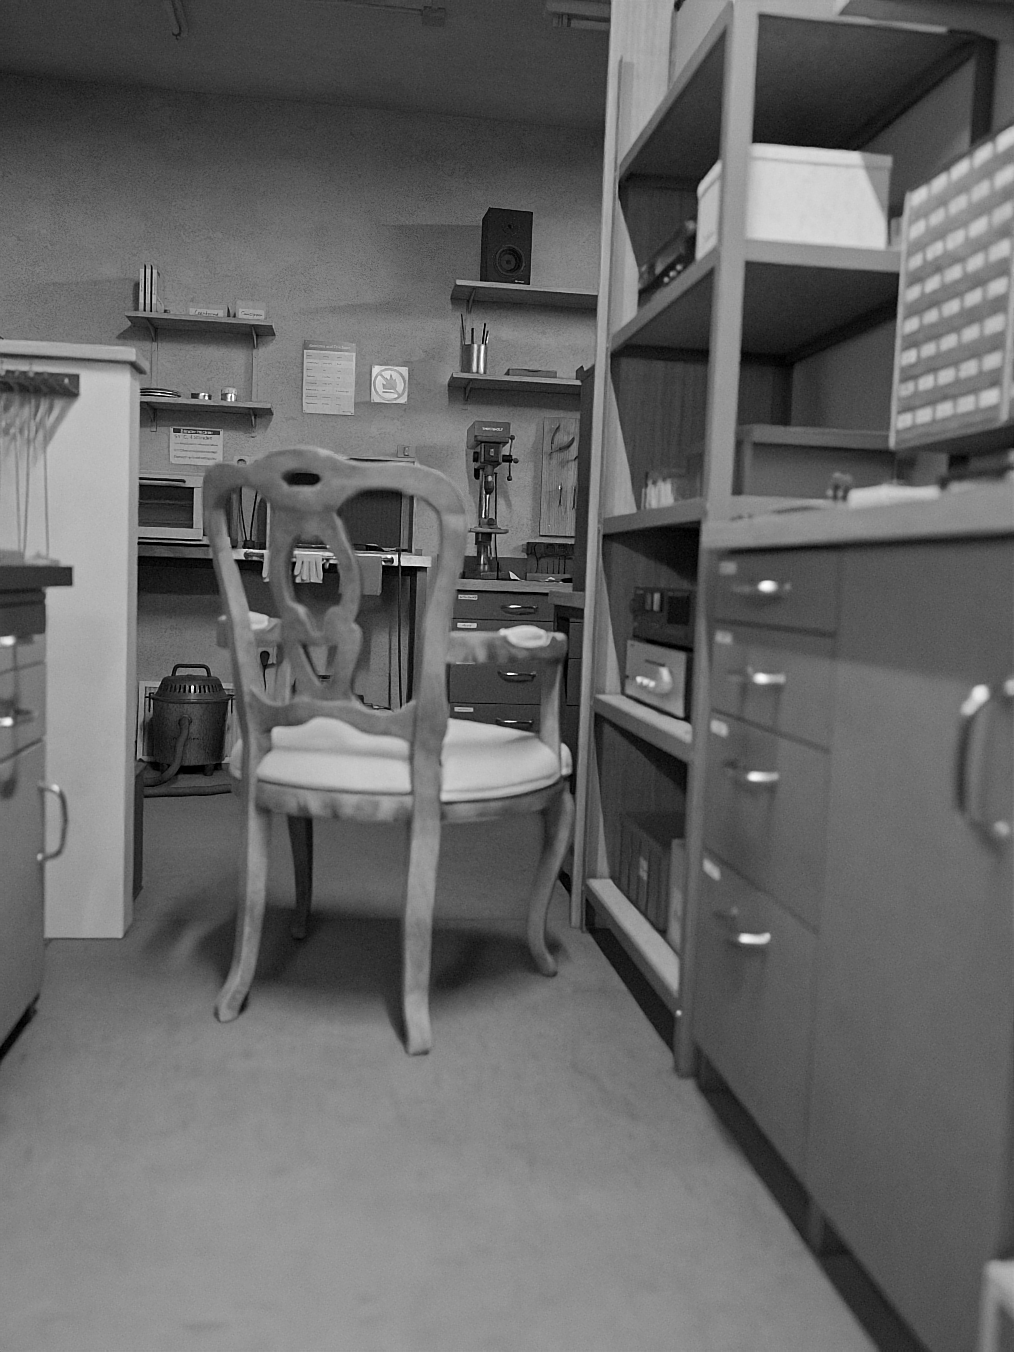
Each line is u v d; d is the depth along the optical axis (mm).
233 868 3072
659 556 2611
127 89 4520
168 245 4589
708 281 1995
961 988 1049
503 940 2547
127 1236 1369
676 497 2304
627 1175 1555
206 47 4163
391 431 4768
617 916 2355
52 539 2374
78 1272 1296
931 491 1348
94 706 2413
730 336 1778
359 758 1953
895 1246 1158
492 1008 2141
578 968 2381
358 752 1966
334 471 1787
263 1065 1857
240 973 2037
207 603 4726
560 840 2284
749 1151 1635
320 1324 1223
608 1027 2071
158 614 4703
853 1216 1252
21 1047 1890
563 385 4634
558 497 4863
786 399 2613
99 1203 1438
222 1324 1217
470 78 4337
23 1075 1787
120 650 2411
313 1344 1191
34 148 4492
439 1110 1724
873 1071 1215
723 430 1789
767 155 1823
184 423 4654
